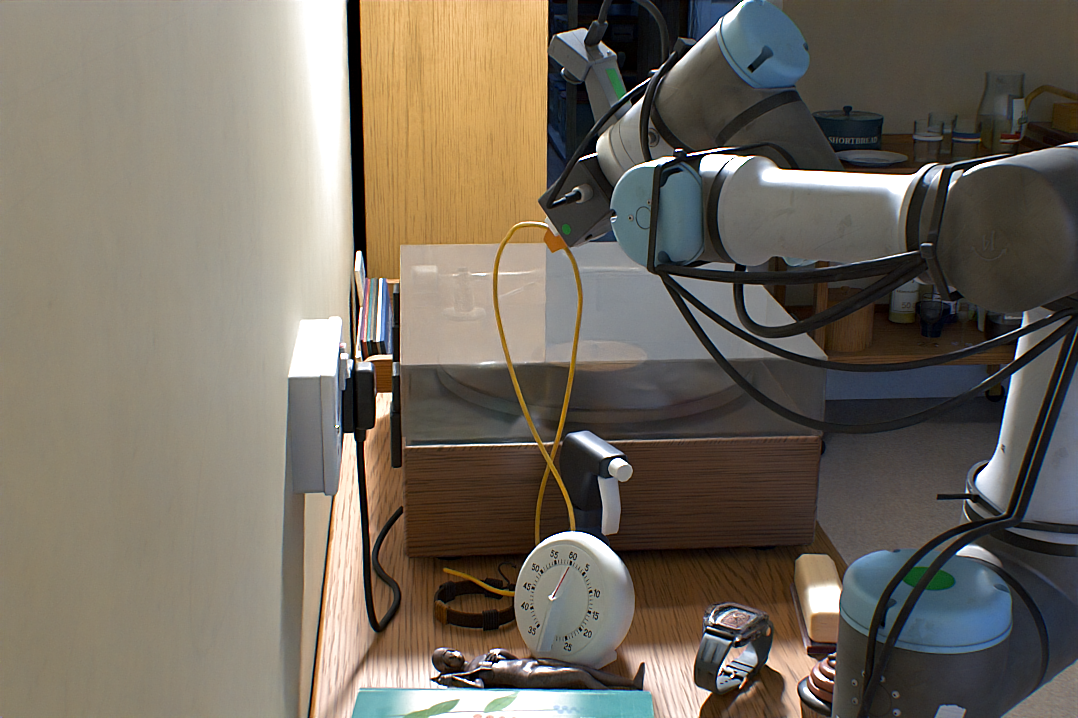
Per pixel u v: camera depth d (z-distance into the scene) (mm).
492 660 1090
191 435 536
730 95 950
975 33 3726
